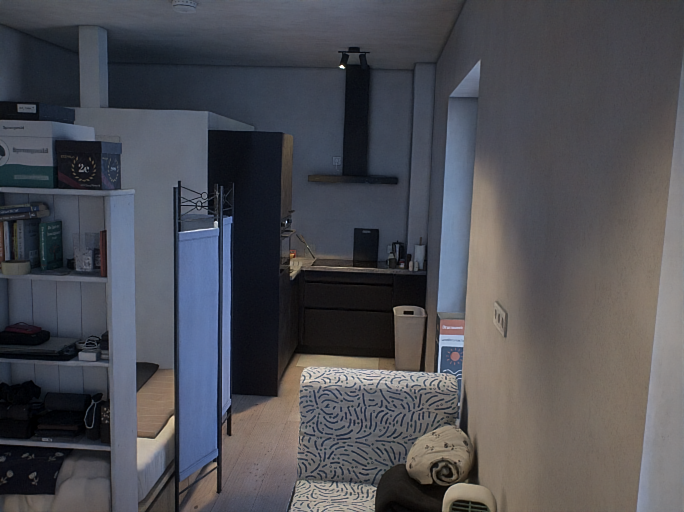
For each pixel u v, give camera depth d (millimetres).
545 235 1749
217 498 3656
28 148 2471
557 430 1557
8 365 2800
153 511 3124
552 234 1677
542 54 1869
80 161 2470
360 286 6373
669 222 1004
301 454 3152
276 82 6745
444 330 4572
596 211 1336
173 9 4174
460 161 4819
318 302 6423
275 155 5037
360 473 3115
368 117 6734
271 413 4941
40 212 2595
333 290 6396
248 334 5250
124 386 2668
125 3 4263
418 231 6424
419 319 5972
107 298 2746
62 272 2537
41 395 2827
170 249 5194
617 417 1173
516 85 2234
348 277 6368
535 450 1762
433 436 2835
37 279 2527
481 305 2811
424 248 6334
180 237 3181
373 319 6410
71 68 6194
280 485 3829
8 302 2781
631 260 1137
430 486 2852
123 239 2596
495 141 2621
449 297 4965
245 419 4808
